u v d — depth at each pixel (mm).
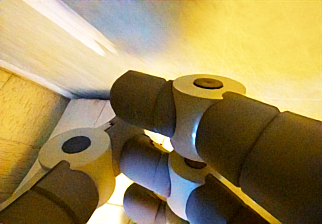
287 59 119
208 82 54
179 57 169
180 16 122
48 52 359
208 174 62
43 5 192
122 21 155
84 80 471
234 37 119
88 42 226
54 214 51
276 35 106
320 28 97
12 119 957
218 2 101
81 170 63
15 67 803
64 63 388
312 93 142
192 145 53
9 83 940
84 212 59
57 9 185
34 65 588
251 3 95
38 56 434
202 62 161
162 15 128
